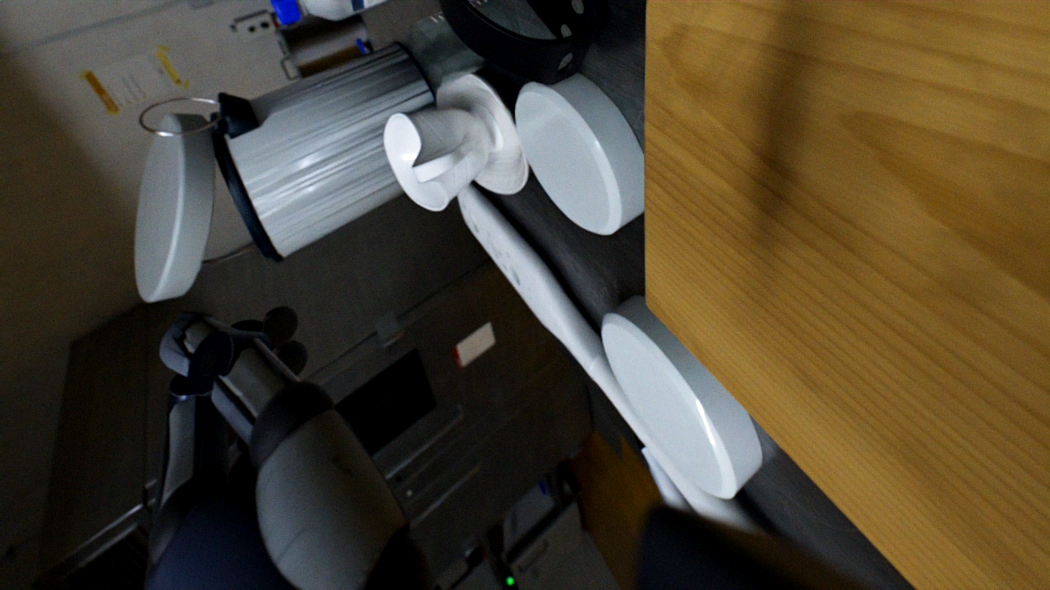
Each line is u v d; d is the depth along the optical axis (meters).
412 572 0.133
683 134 0.235
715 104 0.211
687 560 0.052
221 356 0.175
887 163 0.163
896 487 0.217
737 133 0.208
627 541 4.217
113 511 2.084
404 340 2.472
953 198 0.152
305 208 0.630
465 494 3.200
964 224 0.153
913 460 0.204
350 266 2.769
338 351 2.400
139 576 2.187
